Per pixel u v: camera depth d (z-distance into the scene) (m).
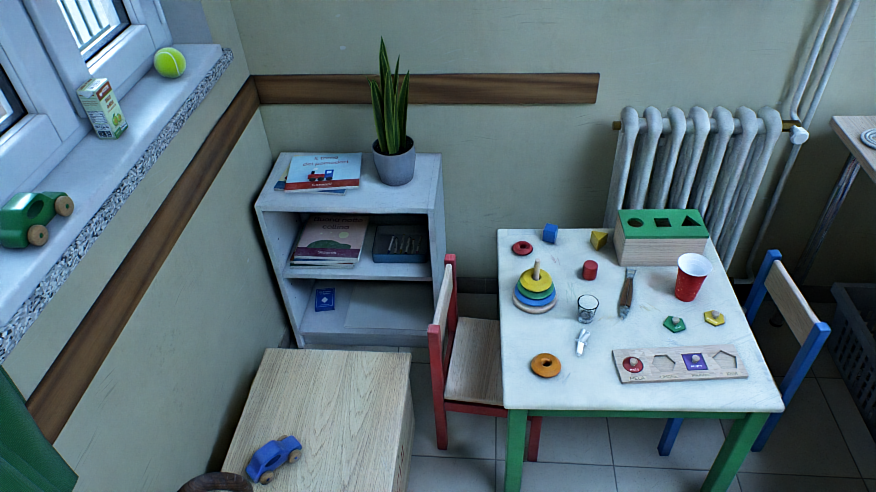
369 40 1.631
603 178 1.866
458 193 1.948
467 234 2.061
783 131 1.599
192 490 0.836
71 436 1.018
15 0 0.974
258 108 1.794
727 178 1.706
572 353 1.418
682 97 1.668
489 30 1.586
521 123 1.761
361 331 2.010
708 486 1.579
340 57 1.670
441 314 1.485
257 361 1.823
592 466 1.713
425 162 1.794
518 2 1.533
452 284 1.651
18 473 0.711
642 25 1.546
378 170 1.687
